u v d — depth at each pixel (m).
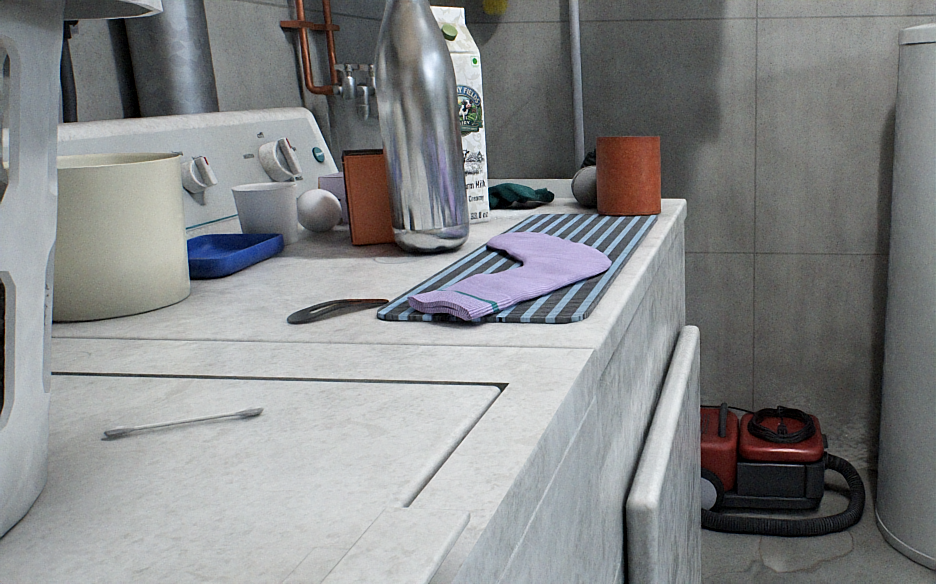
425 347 0.554
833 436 2.269
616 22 2.053
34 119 0.321
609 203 1.031
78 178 0.594
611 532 0.637
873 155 2.074
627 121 2.111
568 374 0.501
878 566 1.832
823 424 2.263
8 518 0.327
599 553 0.568
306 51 1.565
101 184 0.602
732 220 2.148
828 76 2.037
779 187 2.116
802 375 2.234
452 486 0.365
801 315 2.193
